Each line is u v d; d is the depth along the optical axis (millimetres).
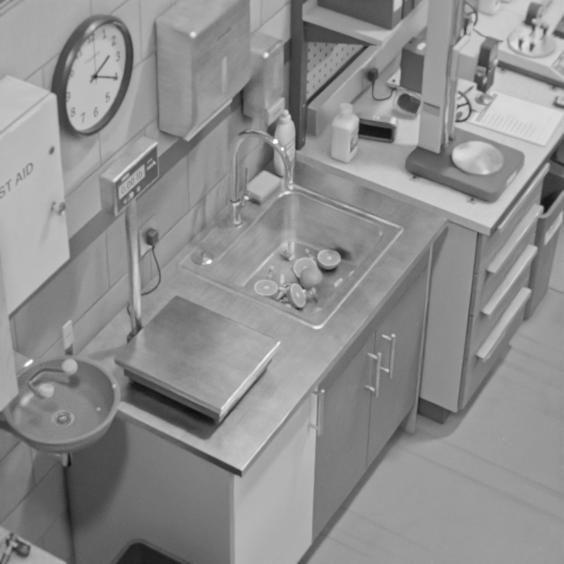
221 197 4746
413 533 5014
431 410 5378
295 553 4675
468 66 4707
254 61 4517
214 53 4121
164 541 4346
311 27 4744
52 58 3686
